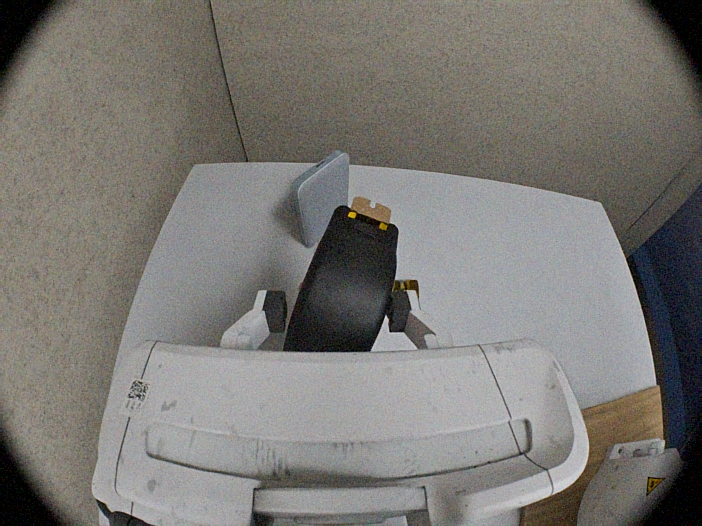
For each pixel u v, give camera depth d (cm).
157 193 47.7
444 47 56.1
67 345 25.9
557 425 7.9
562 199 49.7
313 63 62.7
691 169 60.4
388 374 10.6
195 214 44.8
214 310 36.4
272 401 9.5
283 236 42.8
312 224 37.5
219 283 38.5
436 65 60.7
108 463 6.2
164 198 50.2
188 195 47.1
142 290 37.2
